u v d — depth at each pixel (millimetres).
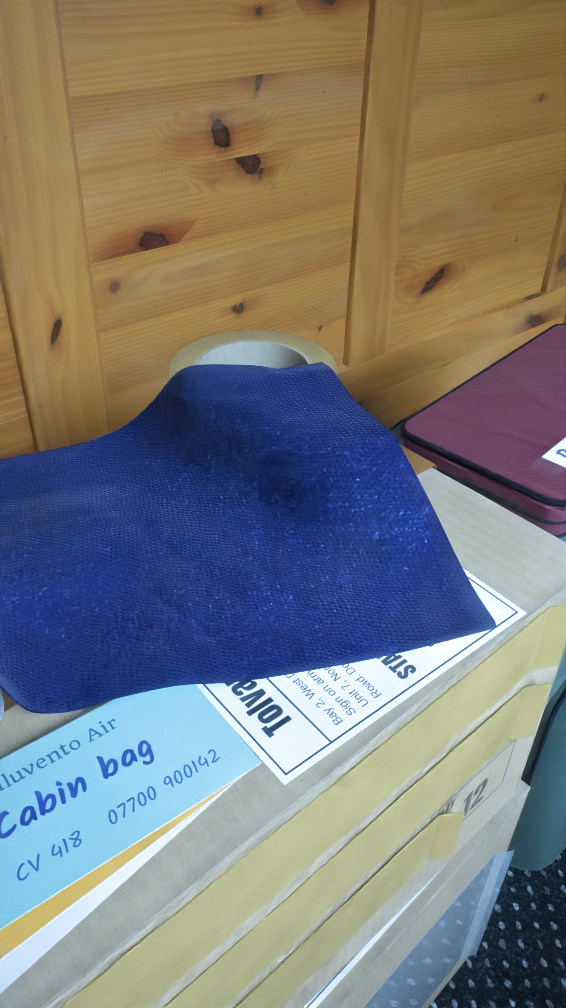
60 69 540
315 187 737
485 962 703
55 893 265
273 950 356
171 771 302
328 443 405
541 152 918
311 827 318
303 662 350
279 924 345
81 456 474
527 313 1049
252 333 503
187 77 608
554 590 394
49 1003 244
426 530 401
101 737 313
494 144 861
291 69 661
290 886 335
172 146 628
